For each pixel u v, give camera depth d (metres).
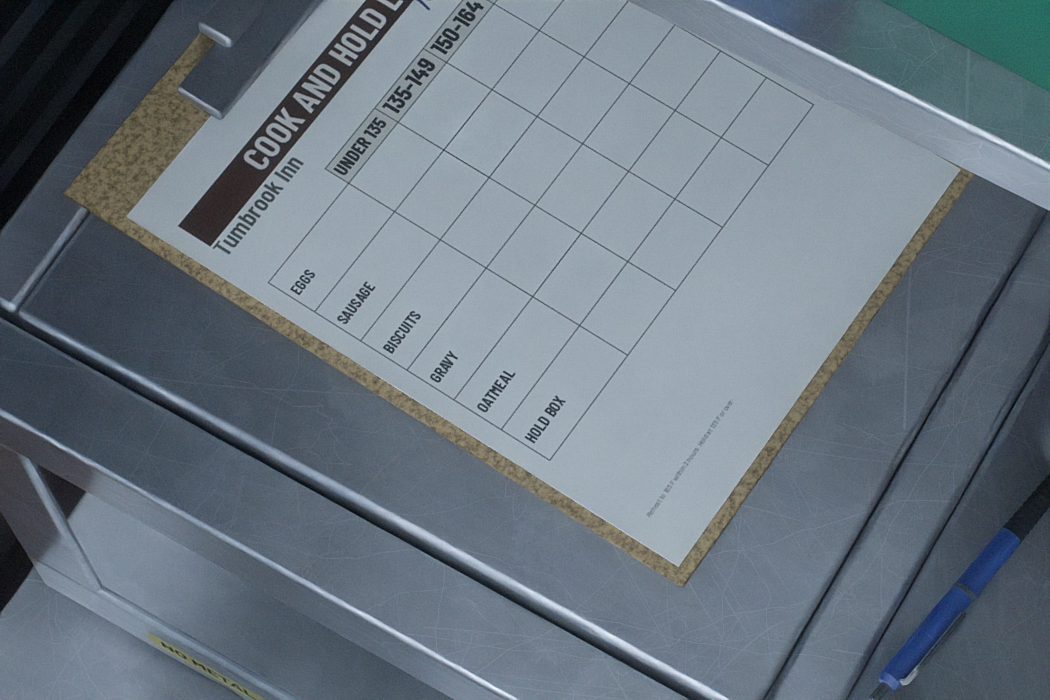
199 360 1.133
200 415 1.125
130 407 1.128
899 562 1.097
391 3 1.198
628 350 1.130
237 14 1.181
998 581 1.094
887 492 1.110
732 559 1.098
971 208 1.162
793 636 1.085
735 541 1.101
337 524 1.107
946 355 1.134
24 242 1.156
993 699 1.074
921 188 1.161
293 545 1.103
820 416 1.123
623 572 1.095
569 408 1.120
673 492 1.105
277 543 1.104
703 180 1.162
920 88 0.941
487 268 1.146
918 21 0.952
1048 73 0.930
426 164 1.166
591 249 1.149
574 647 1.086
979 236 1.156
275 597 1.142
